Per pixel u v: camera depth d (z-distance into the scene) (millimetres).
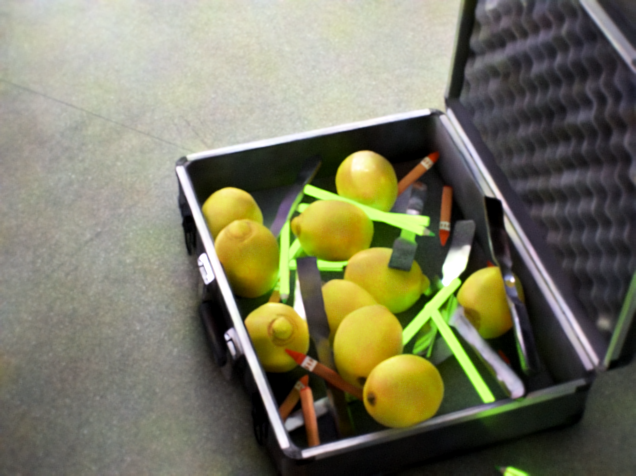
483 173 1774
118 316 1586
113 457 1449
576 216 1467
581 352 1463
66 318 1581
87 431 1471
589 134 1407
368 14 2002
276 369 1479
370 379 1380
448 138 1700
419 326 1524
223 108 1846
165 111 1838
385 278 1540
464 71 1691
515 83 1549
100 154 1775
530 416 1447
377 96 1873
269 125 1825
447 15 2008
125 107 1841
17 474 1428
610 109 1344
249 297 1568
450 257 1647
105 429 1474
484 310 1516
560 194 1499
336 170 1743
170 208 1711
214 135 1807
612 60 1335
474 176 1651
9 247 1656
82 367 1532
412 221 1627
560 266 1529
